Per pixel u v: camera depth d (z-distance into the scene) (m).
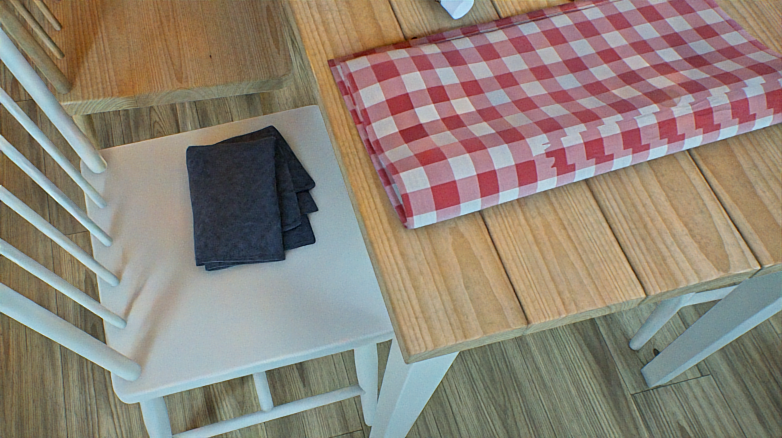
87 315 1.456
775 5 0.895
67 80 1.143
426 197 0.694
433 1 0.872
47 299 1.469
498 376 1.435
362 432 1.366
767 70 0.785
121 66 1.185
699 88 0.767
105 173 1.081
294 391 1.399
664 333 1.499
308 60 0.818
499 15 0.867
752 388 1.450
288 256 1.026
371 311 0.990
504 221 0.722
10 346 1.417
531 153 0.715
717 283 0.716
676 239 0.721
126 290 0.988
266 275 1.010
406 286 0.681
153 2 1.260
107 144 1.666
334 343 0.965
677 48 0.831
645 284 0.694
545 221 0.725
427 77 0.780
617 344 1.482
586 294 0.686
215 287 0.997
